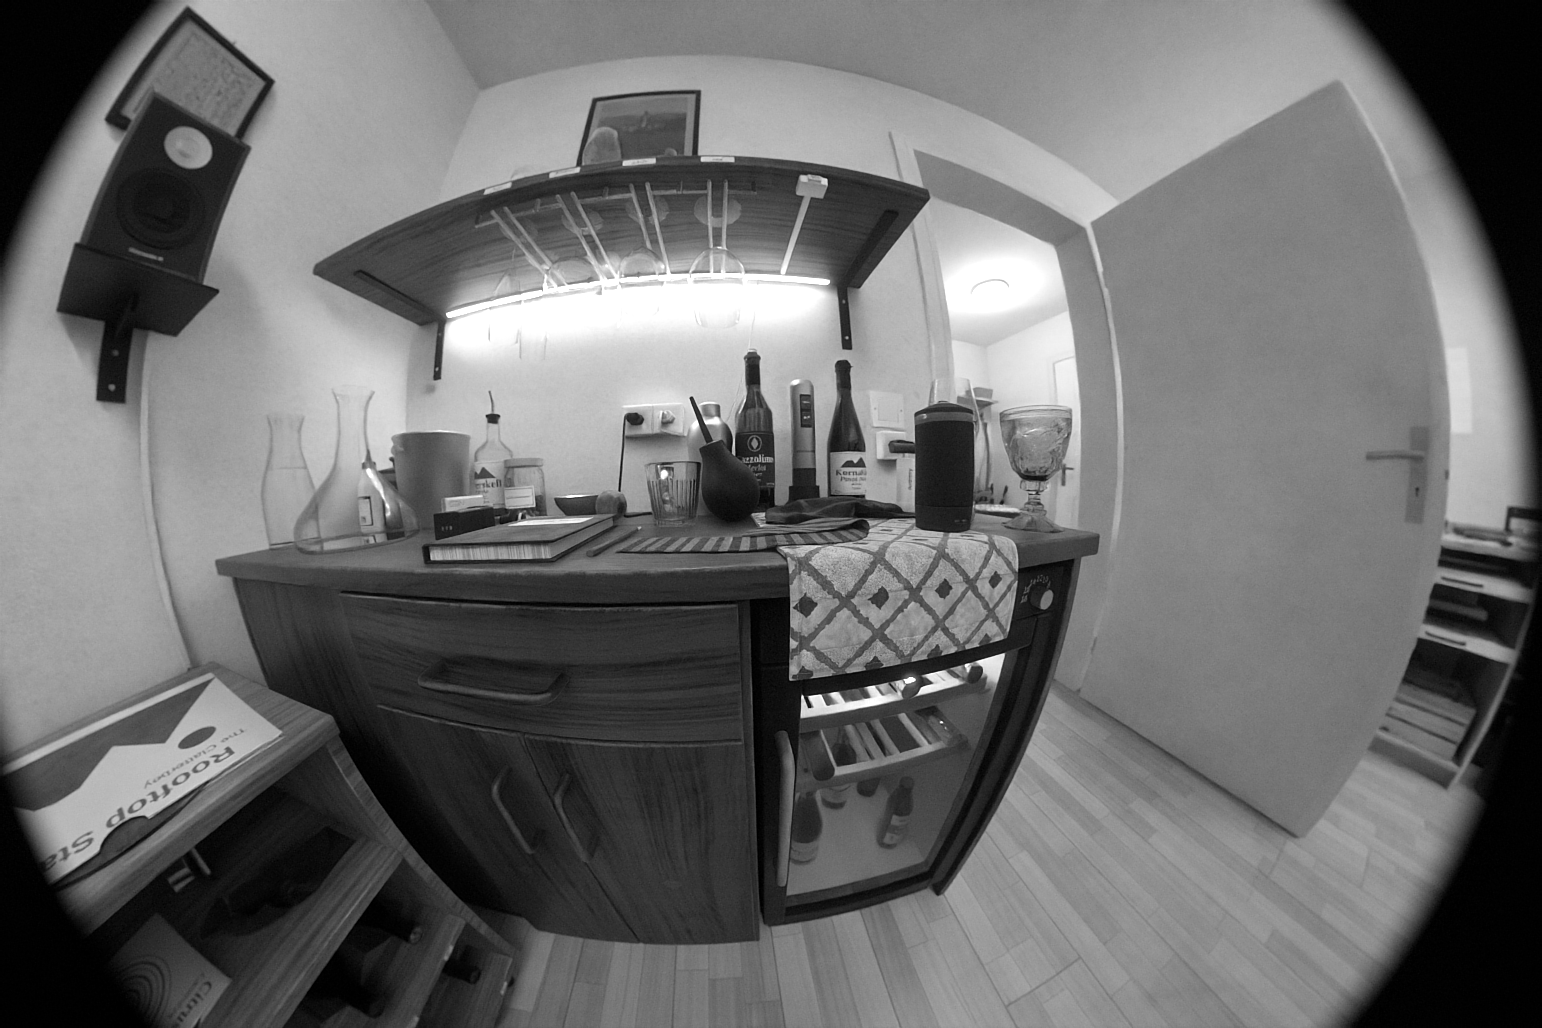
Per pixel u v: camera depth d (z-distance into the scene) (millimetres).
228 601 167
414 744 219
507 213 306
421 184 410
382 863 144
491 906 298
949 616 235
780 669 271
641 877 271
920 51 404
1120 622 760
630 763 241
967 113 577
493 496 523
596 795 244
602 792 244
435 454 450
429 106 300
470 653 214
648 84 494
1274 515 280
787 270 589
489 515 382
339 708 224
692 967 301
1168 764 441
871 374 684
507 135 475
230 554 179
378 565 201
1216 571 441
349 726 228
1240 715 293
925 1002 195
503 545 231
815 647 226
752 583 226
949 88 508
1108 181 604
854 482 568
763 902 342
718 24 381
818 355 668
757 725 330
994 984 185
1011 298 1800
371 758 237
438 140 386
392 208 364
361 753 235
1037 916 274
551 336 602
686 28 386
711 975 288
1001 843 471
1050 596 279
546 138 498
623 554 265
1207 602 460
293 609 201
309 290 255
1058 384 2002
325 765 147
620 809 249
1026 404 2389
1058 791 548
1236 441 371
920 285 664
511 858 253
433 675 196
